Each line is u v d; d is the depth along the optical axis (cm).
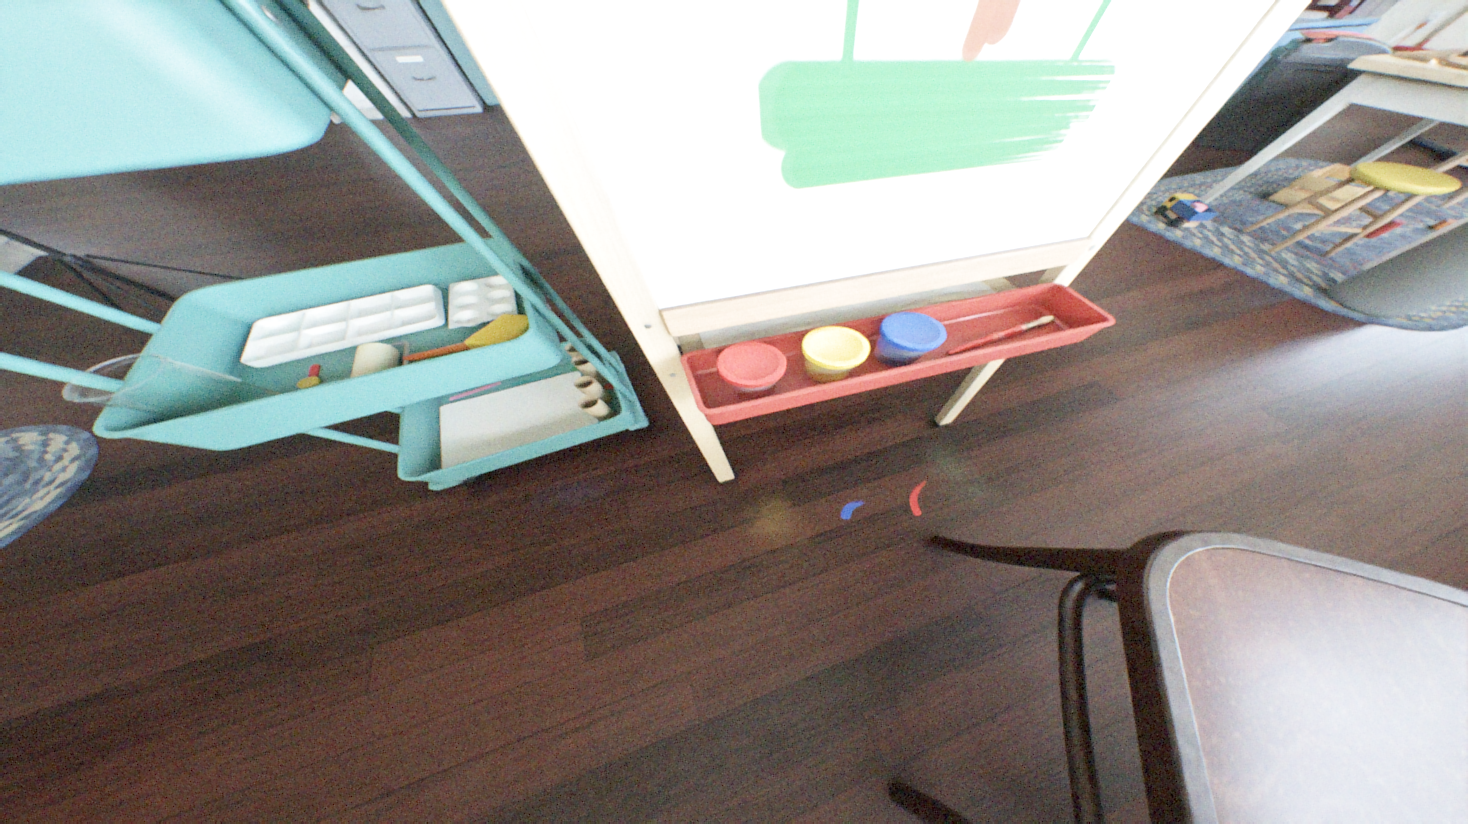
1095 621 61.7
